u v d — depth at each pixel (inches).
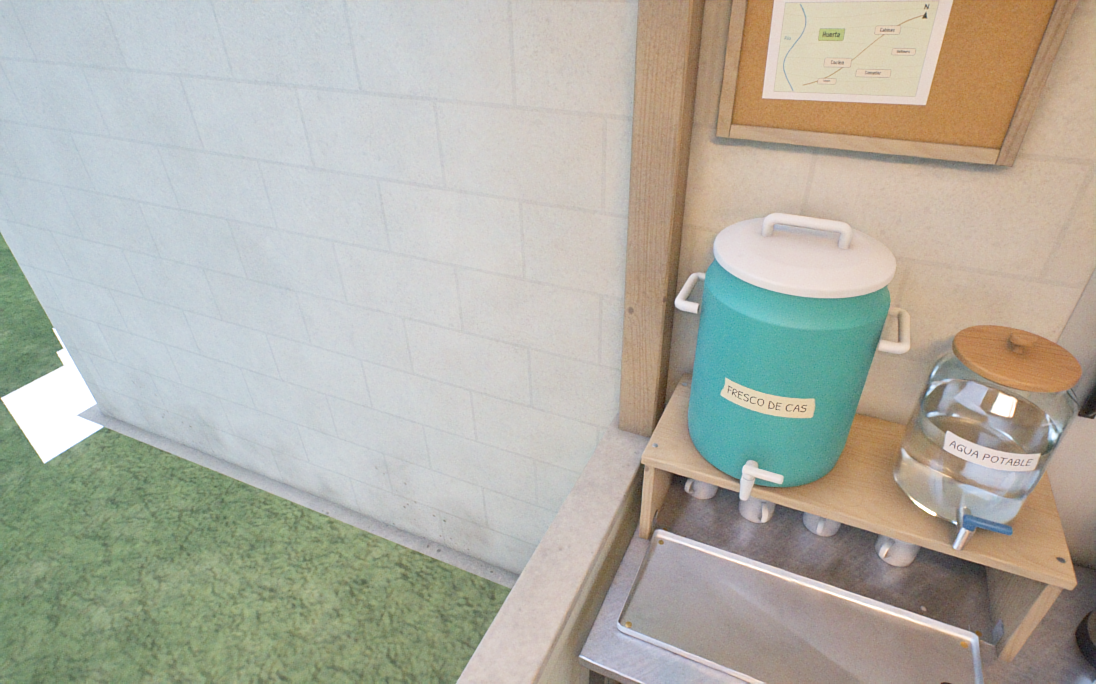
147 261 84.10
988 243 41.48
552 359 63.04
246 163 66.46
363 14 51.62
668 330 53.15
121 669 76.02
